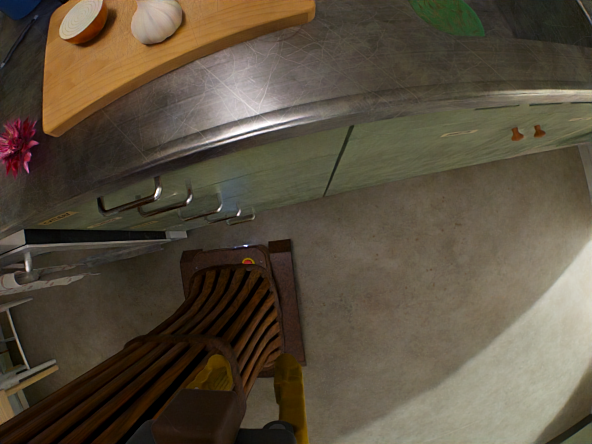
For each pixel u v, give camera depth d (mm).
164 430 81
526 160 1115
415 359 1103
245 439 101
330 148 408
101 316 1137
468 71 230
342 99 230
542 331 1088
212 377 184
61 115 217
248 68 234
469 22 393
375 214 1124
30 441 140
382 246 1120
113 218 479
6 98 243
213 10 216
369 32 233
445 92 228
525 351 1088
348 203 1128
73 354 1136
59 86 219
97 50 219
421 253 1116
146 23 185
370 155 510
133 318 1134
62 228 422
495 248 1108
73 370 1134
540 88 226
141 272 1138
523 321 1093
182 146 231
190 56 225
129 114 235
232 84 234
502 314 1098
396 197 1124
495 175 1117
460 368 1096
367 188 1128
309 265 1124
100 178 233
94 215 413
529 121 429
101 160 235
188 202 379
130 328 1133
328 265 1123
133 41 218
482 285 1105
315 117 232
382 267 1118
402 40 232
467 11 391
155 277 1136
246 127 231
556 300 1090
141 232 770
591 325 1077
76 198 242
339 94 231
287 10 215
